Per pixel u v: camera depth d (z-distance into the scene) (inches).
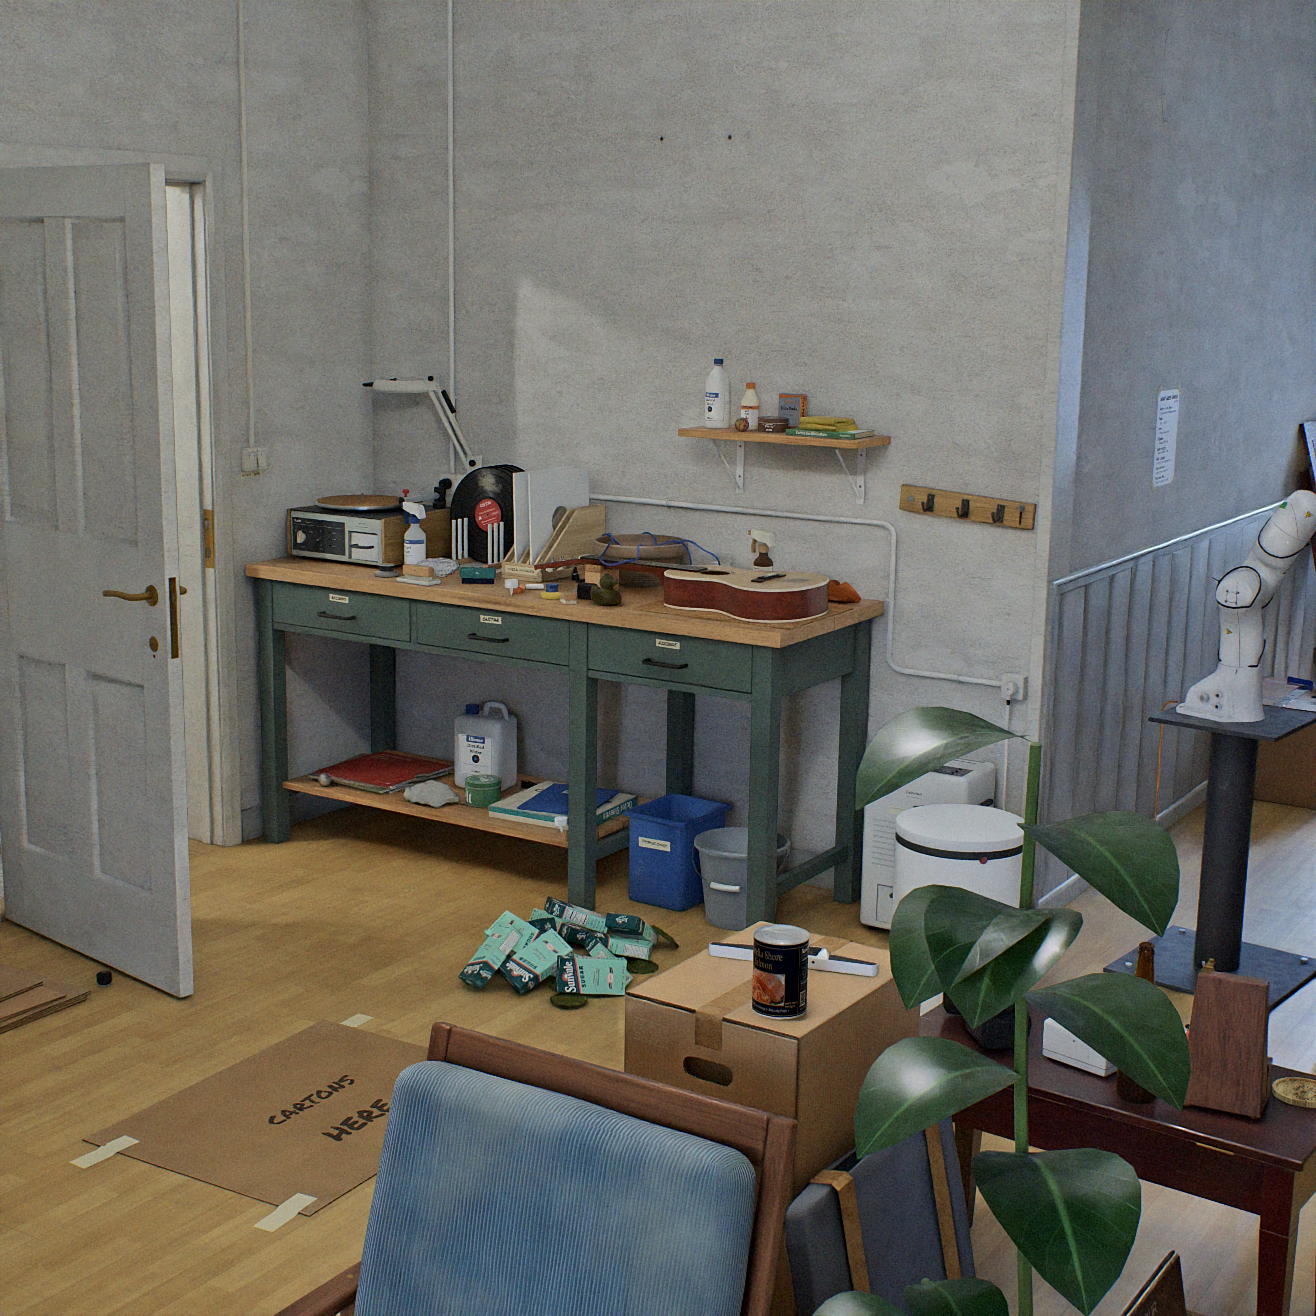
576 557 231.17
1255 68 250.14
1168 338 233.44
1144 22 212.93
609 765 242.95
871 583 219.02
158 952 191.69
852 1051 116.50
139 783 190.19
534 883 228.32
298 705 249.00
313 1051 178.67
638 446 232.84
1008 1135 129.81
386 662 255.62
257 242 232.72
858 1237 112.58
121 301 180.61
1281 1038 185.89
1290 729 192.90
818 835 228.21
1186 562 249.03
